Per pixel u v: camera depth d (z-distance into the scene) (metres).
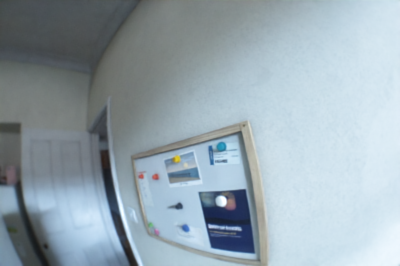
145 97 0.596
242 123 0.316
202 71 0.413
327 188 0.201
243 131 0.314
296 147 0.255
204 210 0.375
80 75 1.431
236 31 0.344
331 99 0.206
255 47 0.312
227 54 0.362
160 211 0.497
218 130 0.353
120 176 0.747
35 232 0.518
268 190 0.285
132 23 0.837
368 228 0.098
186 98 0.448
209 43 0.401
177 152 0.447
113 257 1.029
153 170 0.523
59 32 0.802
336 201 0.181
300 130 0.251
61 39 0.899
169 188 0.466
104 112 1.012
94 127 1.279
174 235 0.448
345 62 0.173
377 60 0.107
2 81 0.458
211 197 0.364
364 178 0.143
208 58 0.401
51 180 0.852
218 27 0.381
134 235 0.677
